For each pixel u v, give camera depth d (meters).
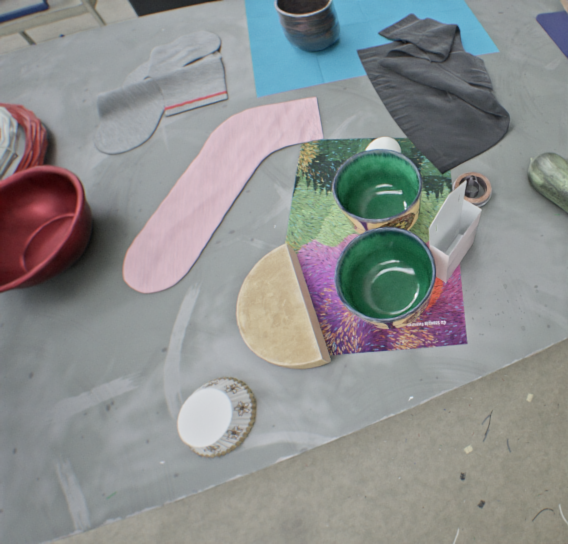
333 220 0.399
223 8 0.565
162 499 0.262
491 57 0.568
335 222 0.398
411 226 0.374
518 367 1.163
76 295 0.327
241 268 0.362
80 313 0.319
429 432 1.045
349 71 0.517
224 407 0.281
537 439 1.066
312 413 0.308
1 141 0.342
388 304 0.347
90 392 0.289
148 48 0.504
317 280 0.365
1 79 0.450
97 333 0.314
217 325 0.332
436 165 0.448
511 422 1.082
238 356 0.322
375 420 0.311
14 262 0.326
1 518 0.232
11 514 0.235
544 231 0.423
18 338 0.299
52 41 0.497
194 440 0.267
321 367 0.327
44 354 0.297
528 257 0.404
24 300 0.316
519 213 0.431
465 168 0.454
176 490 0.266
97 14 1.152
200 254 0.363
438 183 0.438
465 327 0.359
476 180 0.440
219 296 0.346
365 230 0.346
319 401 0.313
